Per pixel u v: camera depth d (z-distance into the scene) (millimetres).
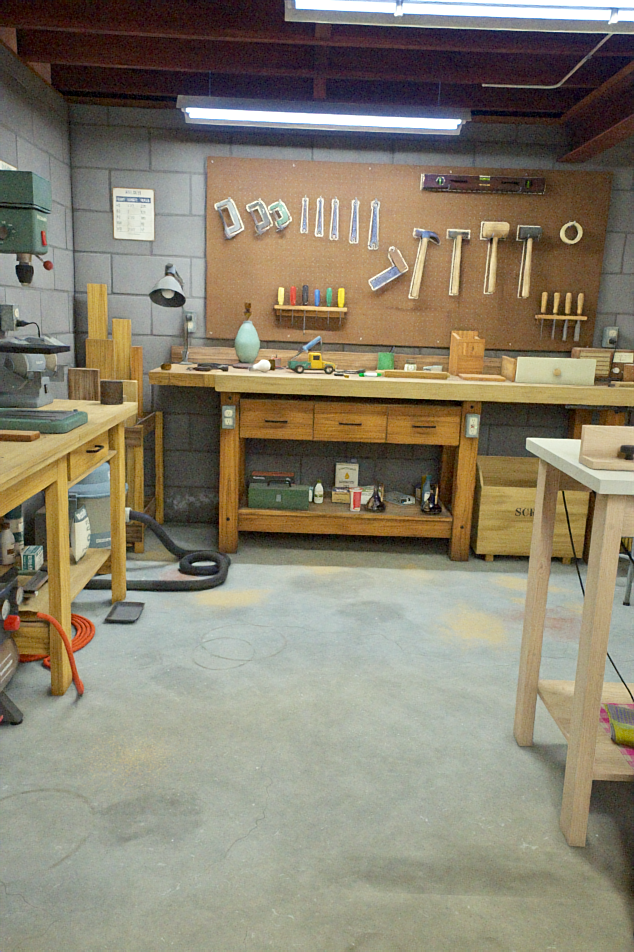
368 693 2390
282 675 2485
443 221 3864
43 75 3525
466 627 2925
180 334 3992
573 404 3536
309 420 3567
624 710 1960
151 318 3977
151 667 2507
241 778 1936
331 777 1954
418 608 3099
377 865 1654
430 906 1549
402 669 2561
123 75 3640
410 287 3929
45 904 1520
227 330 3964
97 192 3846
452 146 3818
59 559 2220
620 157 3839
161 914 1503
